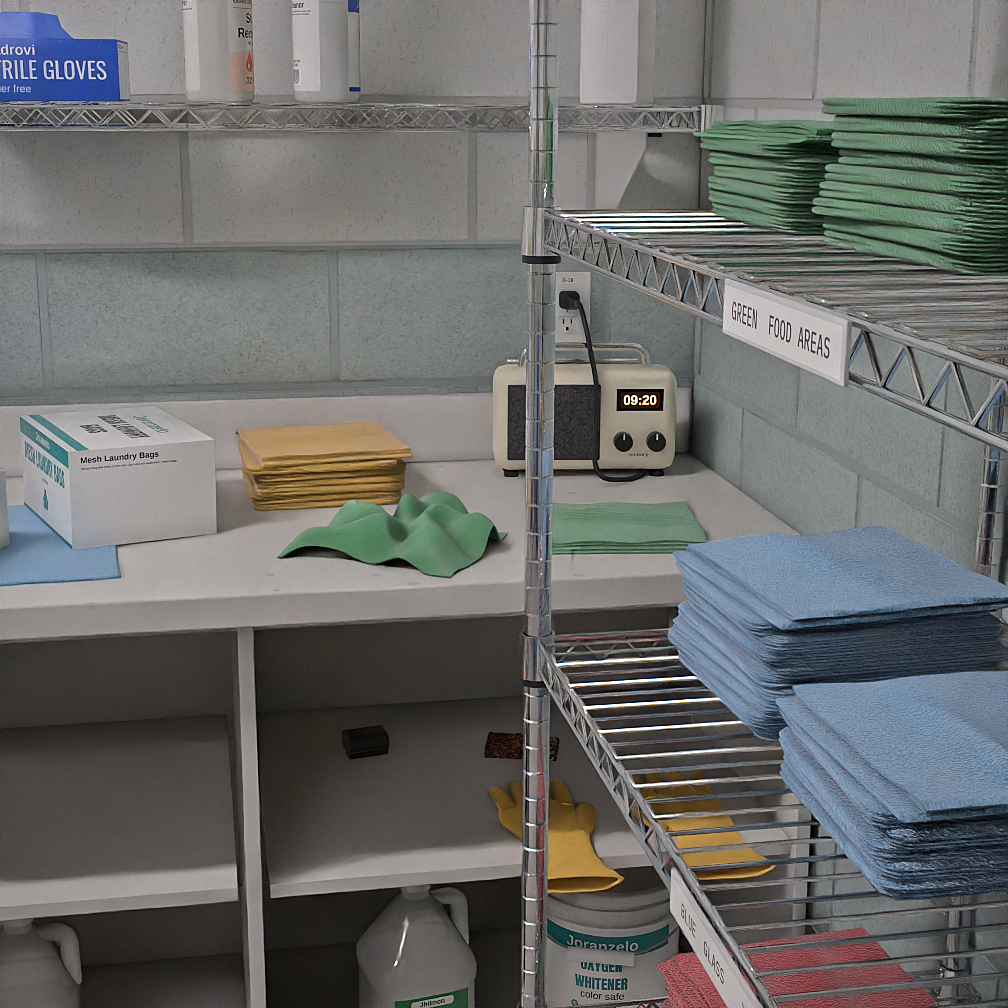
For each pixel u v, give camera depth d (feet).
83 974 8.091
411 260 7.656
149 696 7.886
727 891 7.535
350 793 7.083
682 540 6.356
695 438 8.068
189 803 6.972
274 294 7.573
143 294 7.459
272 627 5.961
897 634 3.989
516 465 7.501
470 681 8.187
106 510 6.302
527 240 4.446
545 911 4.971
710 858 6.379
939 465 5.405
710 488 7.362
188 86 6.741
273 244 7.524
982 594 4.040
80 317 7.430
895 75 5.617
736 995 2.953
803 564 4.269
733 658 4.111
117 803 6.968
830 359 2.390
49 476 6.474
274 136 7.398
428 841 6.633
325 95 6.840
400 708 8.065
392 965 6.990
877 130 3.113
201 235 7.443
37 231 7.302
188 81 6.734
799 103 6.533
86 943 8.138
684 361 8.037
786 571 4.223
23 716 7.790
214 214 7.431
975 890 3.207
